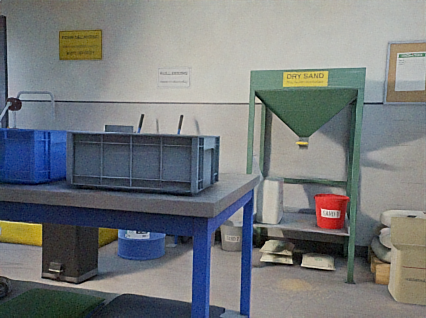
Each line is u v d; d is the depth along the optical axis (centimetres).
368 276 315.8
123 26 411.2
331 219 309.2
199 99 394.9
